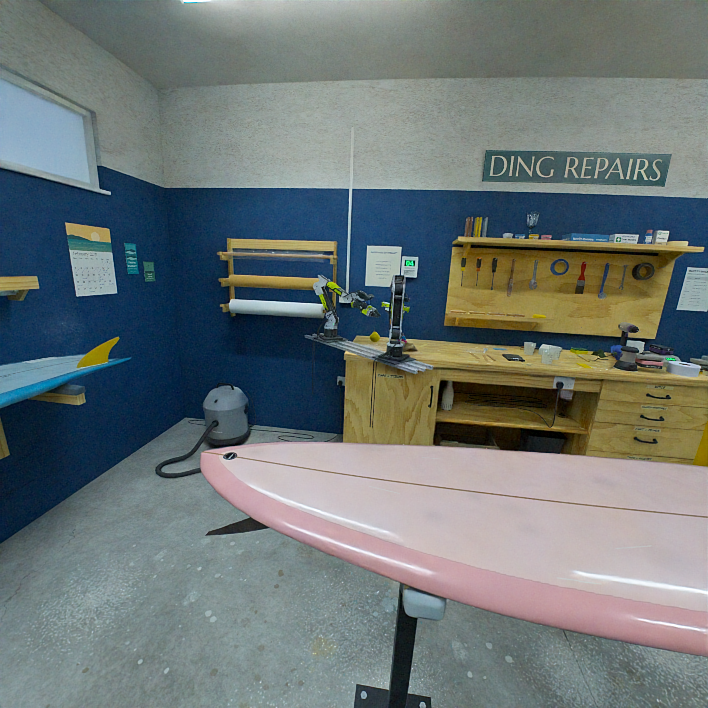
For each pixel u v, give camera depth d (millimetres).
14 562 1490
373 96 2212
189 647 1199
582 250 2269
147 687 1070
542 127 2124
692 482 793
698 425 1866
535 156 2168
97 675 1092
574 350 2328
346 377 2087
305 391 2816
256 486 697
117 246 2164
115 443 2265
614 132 2075
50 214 1721
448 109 2172
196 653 1181
